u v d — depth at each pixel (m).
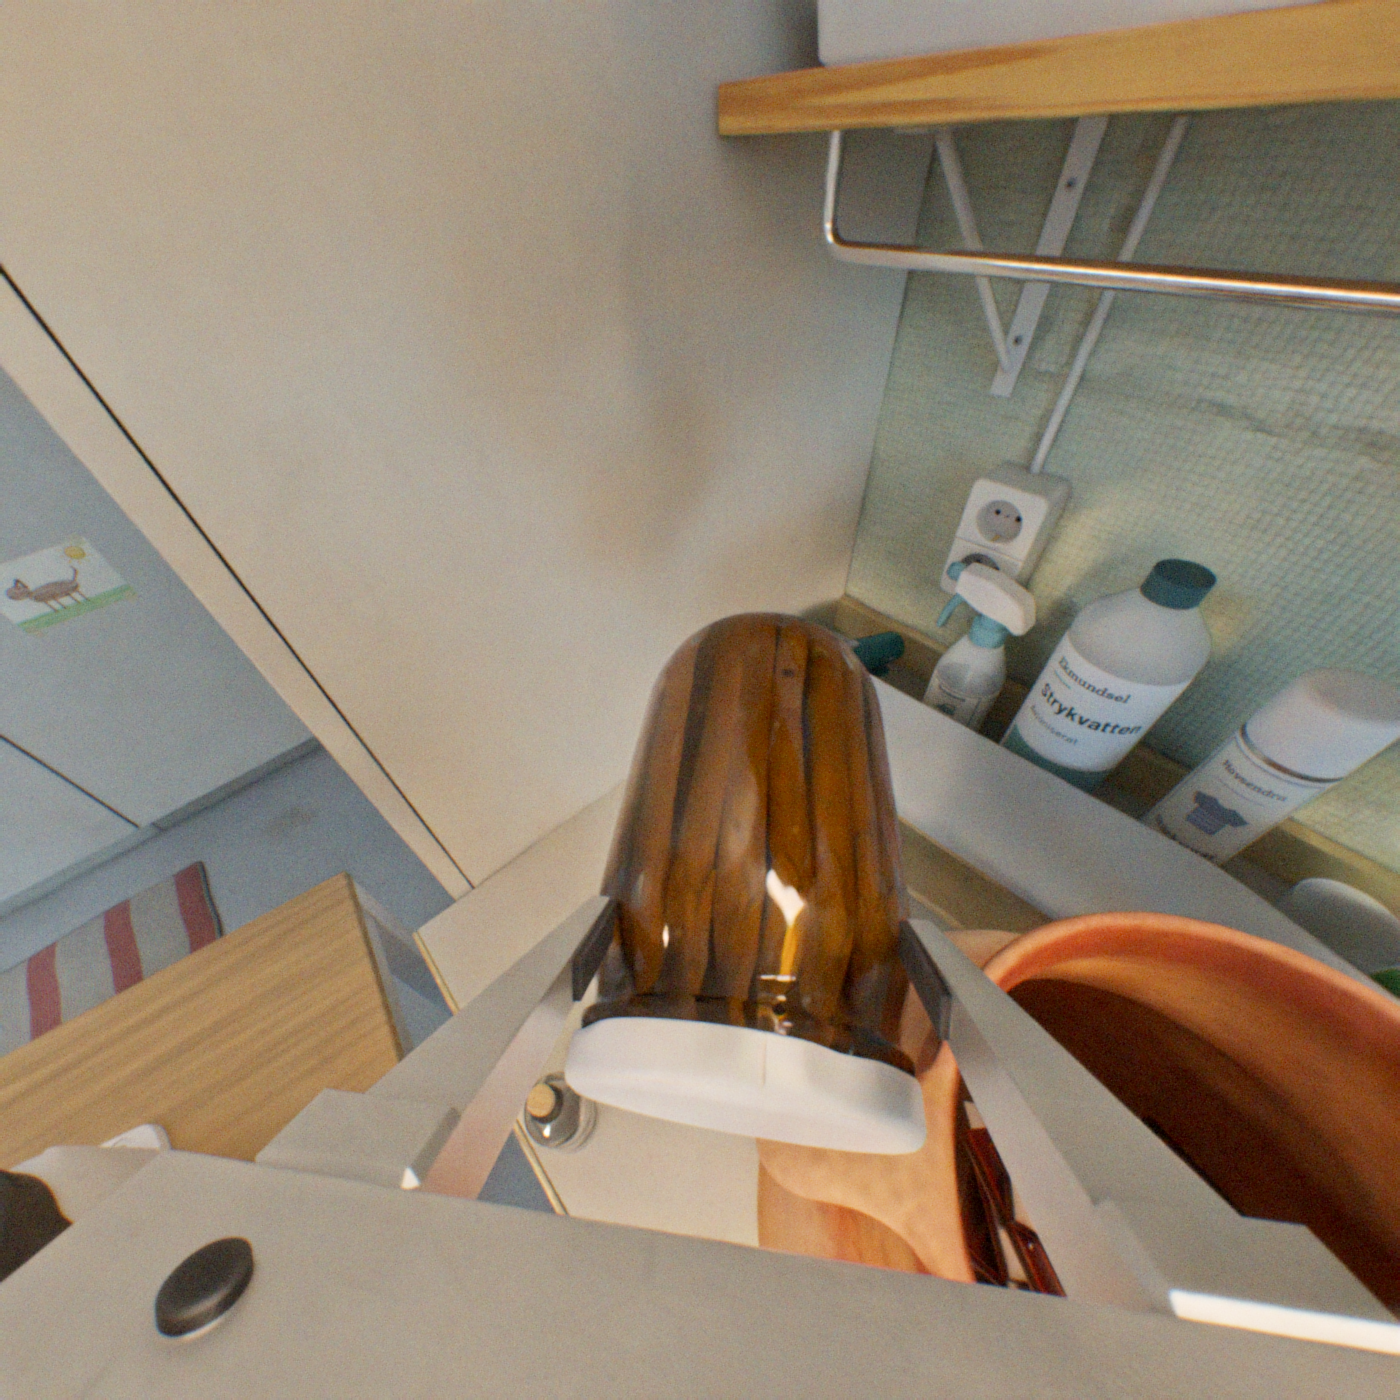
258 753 1.687
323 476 0.272
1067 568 0.502
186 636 1.406
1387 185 0.288
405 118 0.225
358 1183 0.053
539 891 0.521
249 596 0.286
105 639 1.303
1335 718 0.327
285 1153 0.064
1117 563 0.470
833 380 0.484
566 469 0.358
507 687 0.423
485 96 0.237
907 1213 0.159
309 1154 0.064
